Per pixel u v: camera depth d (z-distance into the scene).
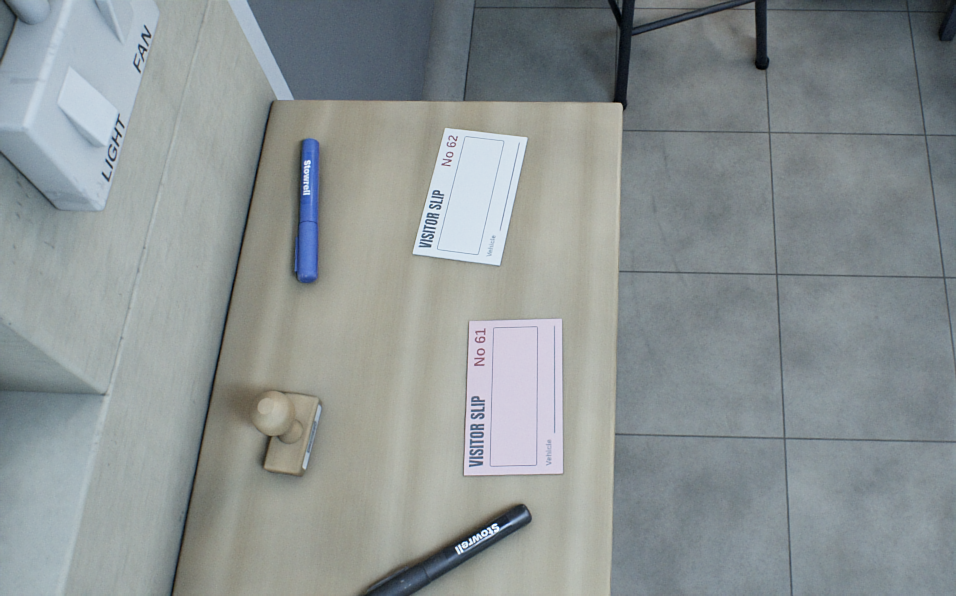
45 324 0.586
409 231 0.877
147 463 0.716
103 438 0.654
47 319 0.588
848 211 1.882
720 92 2.010
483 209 0.882
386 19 1.725
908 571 1.592
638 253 1.860
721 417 1.717
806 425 1.705
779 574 1.599
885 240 1.852
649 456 1.692
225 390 0.819
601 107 0.927
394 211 0.887
